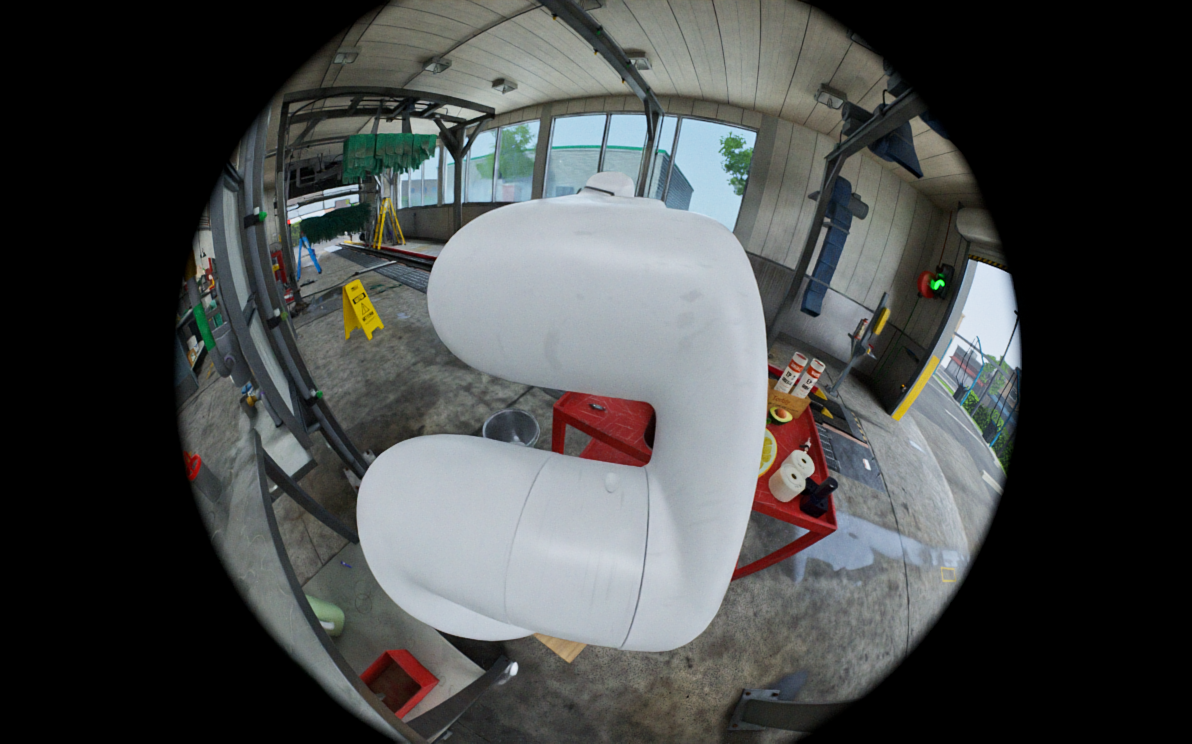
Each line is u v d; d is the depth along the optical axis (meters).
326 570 0.366
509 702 0.346
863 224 2.119
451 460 0.085
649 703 0.387
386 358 1.778
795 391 0.763
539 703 0.366
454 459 0.086
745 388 0.059
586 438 1.506
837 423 1.898
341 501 0.786
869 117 0.616
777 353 3.121
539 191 4.495
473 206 5.468
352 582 0.390
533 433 1.274
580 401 0.713
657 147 2.448
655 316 0.067
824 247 1.960
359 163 1.935
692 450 0.068
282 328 0.447
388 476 0.075
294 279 1.990
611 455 1.196
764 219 2.990
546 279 0.069
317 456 0.903
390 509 0.067
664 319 0.067
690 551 0.058
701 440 0.066
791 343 3.584
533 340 0.077
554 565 0.061
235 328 0.175
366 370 1.604
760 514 1.149
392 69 1.108
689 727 0.260
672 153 3.119
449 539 0.063
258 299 0.325
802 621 0.583
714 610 0.052
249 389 0.424
